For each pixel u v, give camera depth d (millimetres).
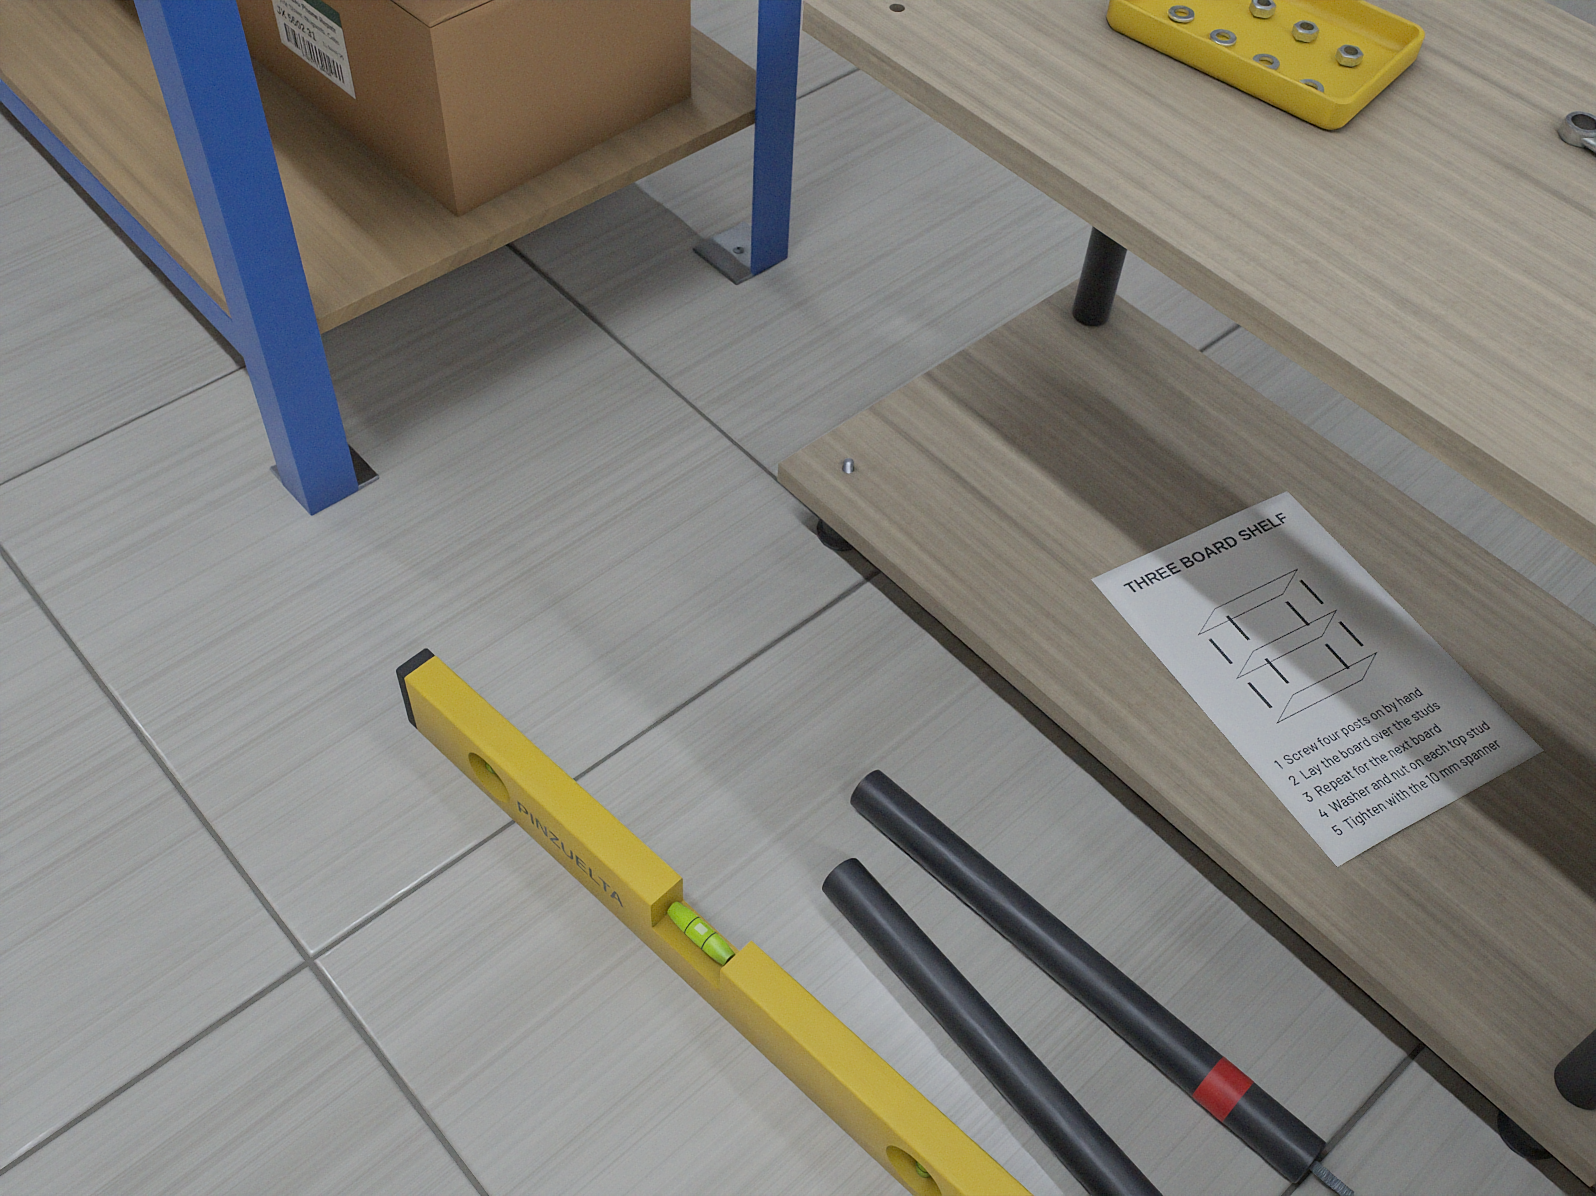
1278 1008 813
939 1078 781
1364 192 645
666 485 1017
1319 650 883
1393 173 654
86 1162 735
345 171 976
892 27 703
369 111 964
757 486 1020
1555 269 620
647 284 1136
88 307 1092
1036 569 909
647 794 873
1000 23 709
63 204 1158
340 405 1046
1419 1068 797
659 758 888
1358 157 660
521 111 941
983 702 923
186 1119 750
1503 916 785
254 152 792
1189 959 828
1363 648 885
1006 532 926
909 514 931
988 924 834
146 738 880
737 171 1223
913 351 1107
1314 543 932
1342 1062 797
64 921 809
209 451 1014
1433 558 930
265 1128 750
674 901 795
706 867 847
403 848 845
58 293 1099
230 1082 762
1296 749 839
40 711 887
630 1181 742
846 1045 734
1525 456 555
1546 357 588
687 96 1041
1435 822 817
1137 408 996
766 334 1110
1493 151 667
